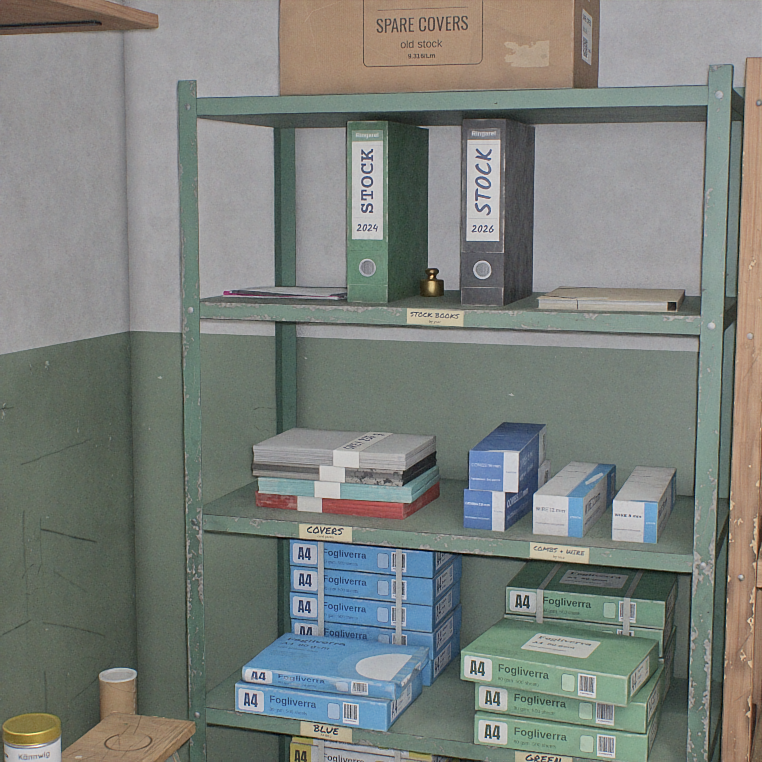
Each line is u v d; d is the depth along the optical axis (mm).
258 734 3059
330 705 2453
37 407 2699
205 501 3030
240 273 2935
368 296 2417
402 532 2372
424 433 2843
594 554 2265
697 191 2603
